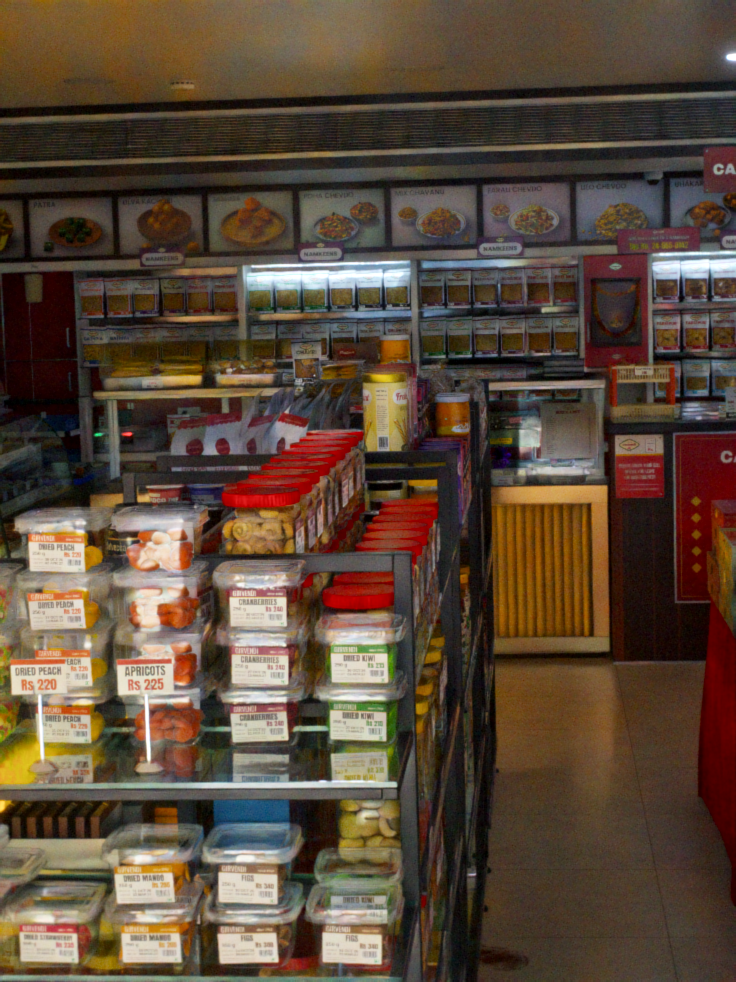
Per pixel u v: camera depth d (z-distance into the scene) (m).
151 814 3.039
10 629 2.796
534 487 8.925
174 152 9.072
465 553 5.455
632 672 8.674
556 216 10.520
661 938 5.241
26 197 10.752
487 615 6.952
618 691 8.295
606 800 6.609
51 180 9.562
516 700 8.179
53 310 10.799
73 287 10.775
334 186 10.593
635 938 5.247
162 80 8.053
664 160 9.346
